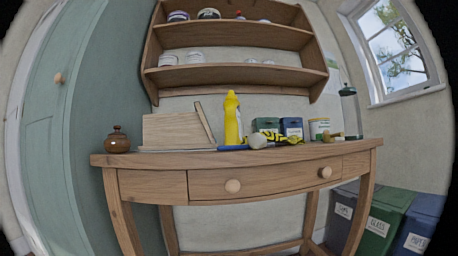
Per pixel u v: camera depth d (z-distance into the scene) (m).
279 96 0.850
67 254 0.197
